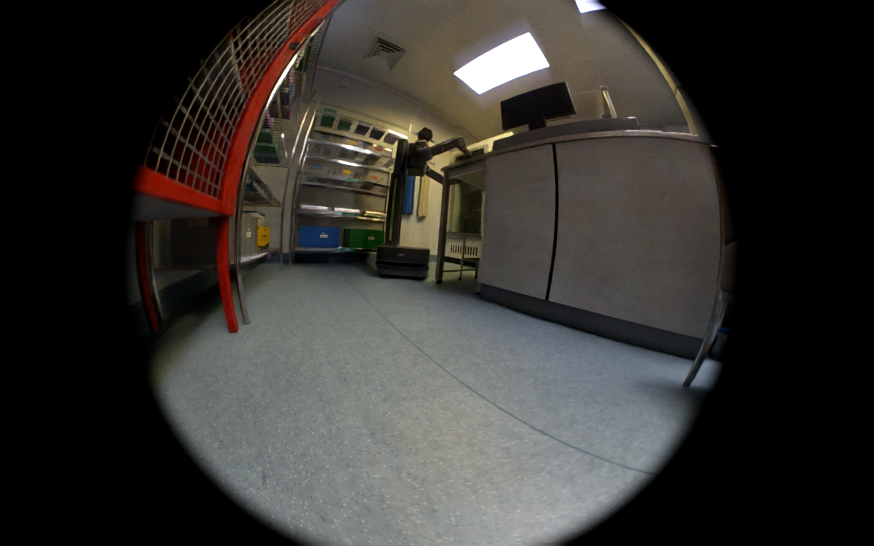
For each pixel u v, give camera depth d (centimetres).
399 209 138.6
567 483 7.2
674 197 21.0
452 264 268.1
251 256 57.9
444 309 80.5
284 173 134.9
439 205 279.9
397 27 75.5
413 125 222.0
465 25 70.8
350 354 39.8
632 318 37.7
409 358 42.2
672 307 23.6
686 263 19.3
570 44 51.7
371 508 6.9
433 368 38.9
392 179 132.9
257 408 14.9
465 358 43.7
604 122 37.4
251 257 56.3
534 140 67.2
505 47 90.1
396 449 17.0
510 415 23.7
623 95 71.7
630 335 38.2
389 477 12.0
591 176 49.3
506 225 85.5
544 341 51.2
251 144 29.5
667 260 26.6
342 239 193.6
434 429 21.6
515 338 54.6
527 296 78.7
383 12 53.0
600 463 7.5
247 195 64.4
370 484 10.4
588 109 134.3
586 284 54.9
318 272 128.5
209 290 46.8
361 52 105.4
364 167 191.7
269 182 126.2
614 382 23.8
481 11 49.2
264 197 75.5
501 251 88.4
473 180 134.1
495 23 60.9
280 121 47.0
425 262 135.9
